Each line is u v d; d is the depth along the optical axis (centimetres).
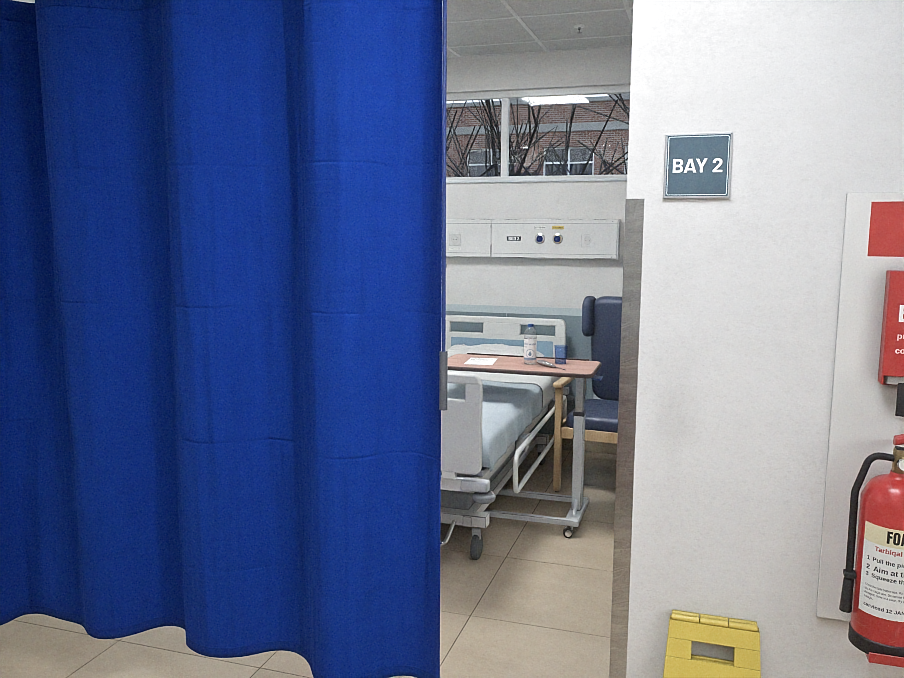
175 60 223.3
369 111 213.9
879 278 176.4
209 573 245.5
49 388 266.8
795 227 181.4
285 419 242.3
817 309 182.2
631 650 206.4
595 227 523.4
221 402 237.9
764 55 178.7
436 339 219.7
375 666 236.0
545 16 439.5
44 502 270.3
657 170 188.9
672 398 194.8
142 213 248.5
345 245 216.2
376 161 216.7
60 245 246.1
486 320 546.3
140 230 249.3
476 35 483.5
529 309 551.8
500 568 362.8
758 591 194.6
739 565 195.2
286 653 289.6
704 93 183.5
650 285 192.9
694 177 185.8
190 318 234.0
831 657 191.4
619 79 513.8
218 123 227.8
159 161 243.5
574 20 447.7
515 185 543.4
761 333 186.6
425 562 232.5
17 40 253.9
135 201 247.8
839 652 190.7
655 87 186.6
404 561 235.4
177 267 234.1
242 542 245.6
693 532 197.5
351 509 225.8
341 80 211.0
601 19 445.3
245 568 246.9
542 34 480.3
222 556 244.6
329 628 230.4
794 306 183.6
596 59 516.5
